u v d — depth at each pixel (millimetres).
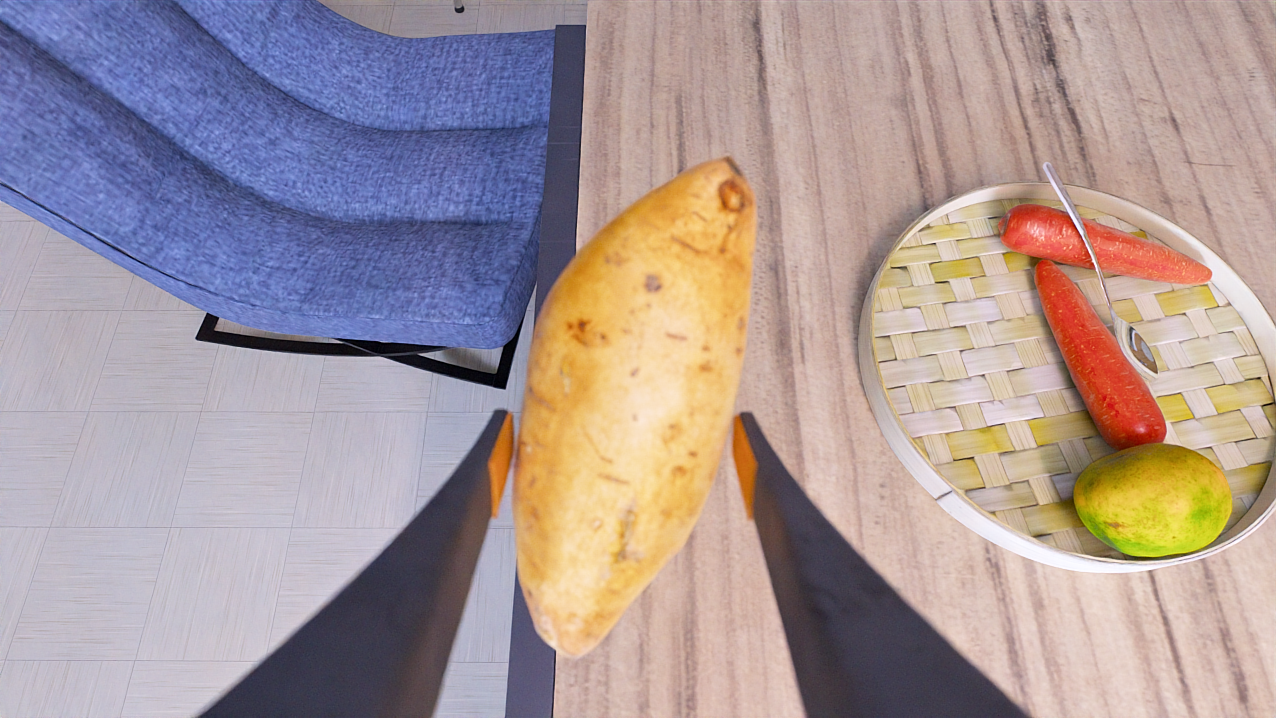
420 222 1273
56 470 1412
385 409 1458
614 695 458
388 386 1479
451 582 115
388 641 97
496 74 1351
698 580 486
